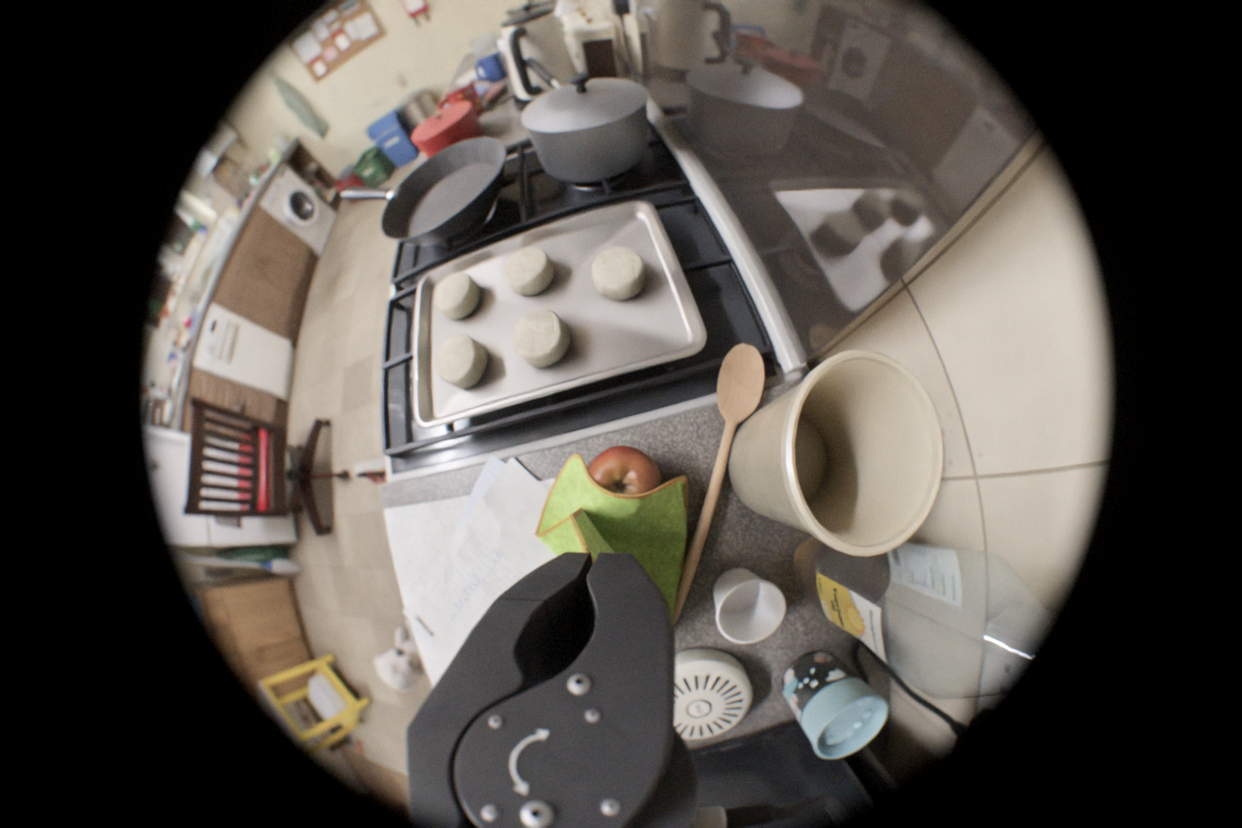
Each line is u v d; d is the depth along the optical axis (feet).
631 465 0.817
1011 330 0.299
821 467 0.921
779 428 0.562
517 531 0.970
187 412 2.046
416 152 6.635
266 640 2.283
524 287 1.078
